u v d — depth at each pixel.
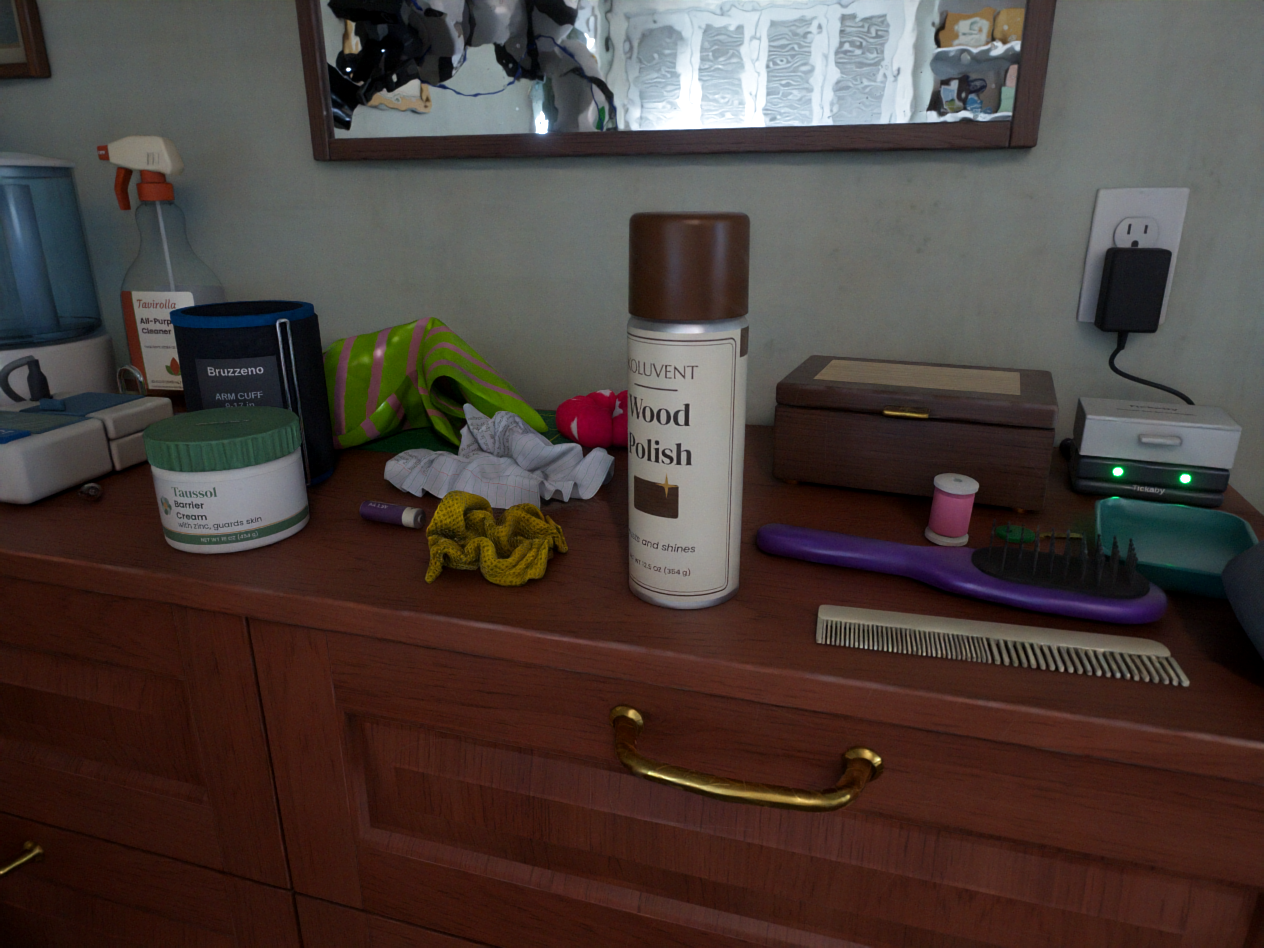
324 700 0.538
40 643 0.605
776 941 0.491
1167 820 0.398
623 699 0.469
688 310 0.428
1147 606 0.450
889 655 0.433
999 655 0.432
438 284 0.941
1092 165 0.723
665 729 0.467
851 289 0.813
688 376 0.438
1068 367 0.777
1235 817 0.388
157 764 0.617
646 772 0.427
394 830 0.567
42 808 0.667
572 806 0.505
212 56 0.938
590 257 0.880
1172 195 0.708
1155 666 0.416
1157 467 0.628
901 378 0.664
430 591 0.505
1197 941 0.415
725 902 0.501
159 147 0.868
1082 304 0.753
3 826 0.692
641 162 0.835
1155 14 0.679
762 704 0.444
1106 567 0.482
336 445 0.765
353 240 0.956
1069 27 0.698
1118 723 0.379
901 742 0.426
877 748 0.431
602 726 0.479
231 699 0.563
